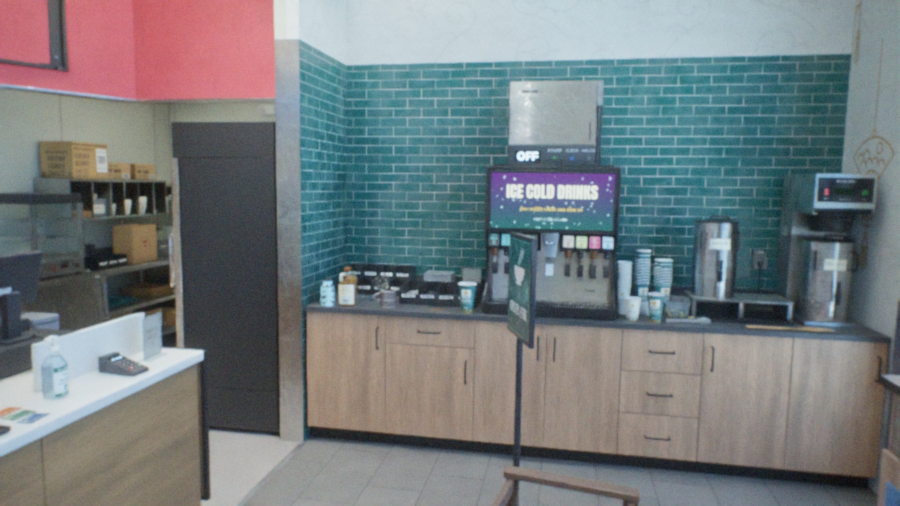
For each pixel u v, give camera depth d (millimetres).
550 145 3823
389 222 4446
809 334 3253
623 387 3483
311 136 3833
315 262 3962
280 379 3848
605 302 3670
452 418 3691
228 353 3937
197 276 3922
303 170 3733
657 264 3808
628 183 4111
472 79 4233
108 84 3818
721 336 3356
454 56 4240
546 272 3685
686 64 3970
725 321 3482
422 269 4436
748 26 3880
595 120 3739
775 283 4003
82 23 3680
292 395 3844
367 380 3768
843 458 3303
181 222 3924
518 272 2122
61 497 2026
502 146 4241
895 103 3259
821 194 3346
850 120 3771
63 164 4969
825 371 3275
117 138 5890
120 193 5534
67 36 3623
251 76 3791
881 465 2094
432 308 3765
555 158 3801
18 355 2376
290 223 3730
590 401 3526
